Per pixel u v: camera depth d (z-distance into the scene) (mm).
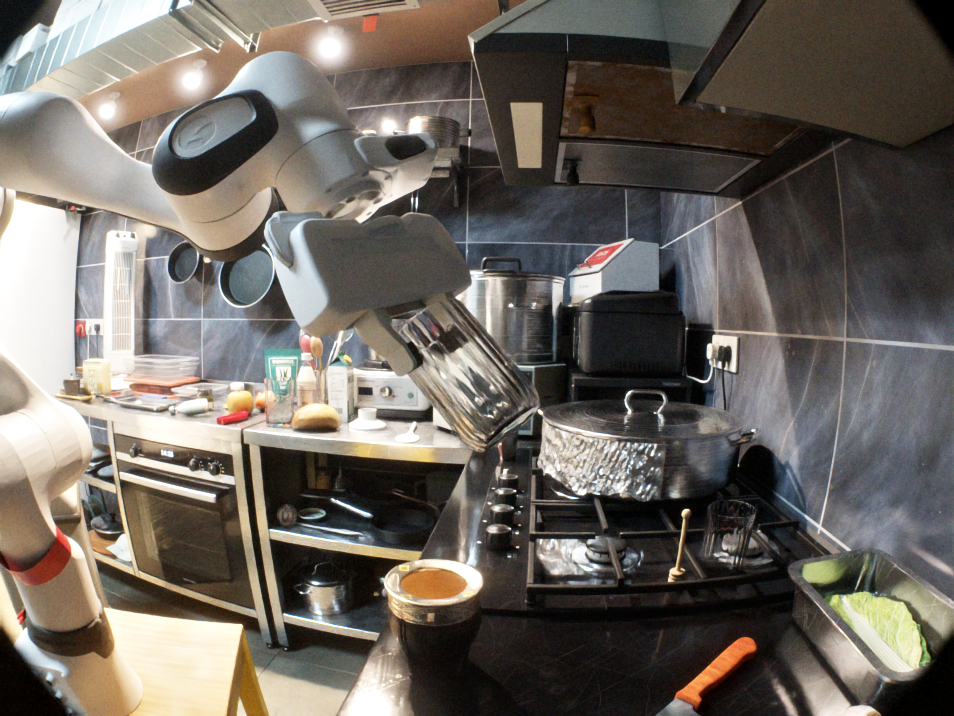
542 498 890
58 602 322
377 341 334
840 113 383
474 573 423
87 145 346
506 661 417
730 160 780
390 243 381
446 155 1610
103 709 319
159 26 1104
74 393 1571
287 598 1830
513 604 520
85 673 321
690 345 1445
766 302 904
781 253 826
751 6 256
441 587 444
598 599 523
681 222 1524
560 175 988
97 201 383
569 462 821
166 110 2010
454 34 1631
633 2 462
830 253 643
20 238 1636
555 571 602
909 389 439
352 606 1552
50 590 317
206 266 2018
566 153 847
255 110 329
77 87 1308
